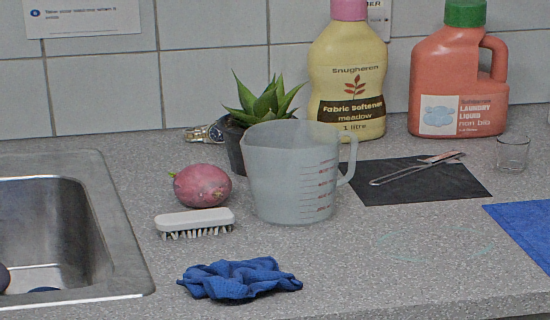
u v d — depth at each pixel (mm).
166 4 2011
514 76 2234
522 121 2204
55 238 2022
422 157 2055
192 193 1842
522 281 1712
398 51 2154
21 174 1966
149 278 1689
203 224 1789
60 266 2042
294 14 2071
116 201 1888
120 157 2035
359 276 1714
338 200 1916
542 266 1741
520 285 1702
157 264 1731
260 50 2094
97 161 2011
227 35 2065
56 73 2036
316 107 2062
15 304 1623
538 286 1701
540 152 2089
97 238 1837
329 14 2085
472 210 1896
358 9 1976
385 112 2103
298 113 2178
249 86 2127
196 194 1842
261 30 2074
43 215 1999
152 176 1976
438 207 1903
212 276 1627
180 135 2118
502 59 2082
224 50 2079
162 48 2052
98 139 2096
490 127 2125
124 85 2075
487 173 2013
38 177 1964
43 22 1979
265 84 2132
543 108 2259
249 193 1930
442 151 2084
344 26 1990
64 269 2036
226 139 1953
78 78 2049
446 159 2042
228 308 1633
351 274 1718
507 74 2229
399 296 1670
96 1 1979
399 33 2134
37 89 2044
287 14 2068
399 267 1738
